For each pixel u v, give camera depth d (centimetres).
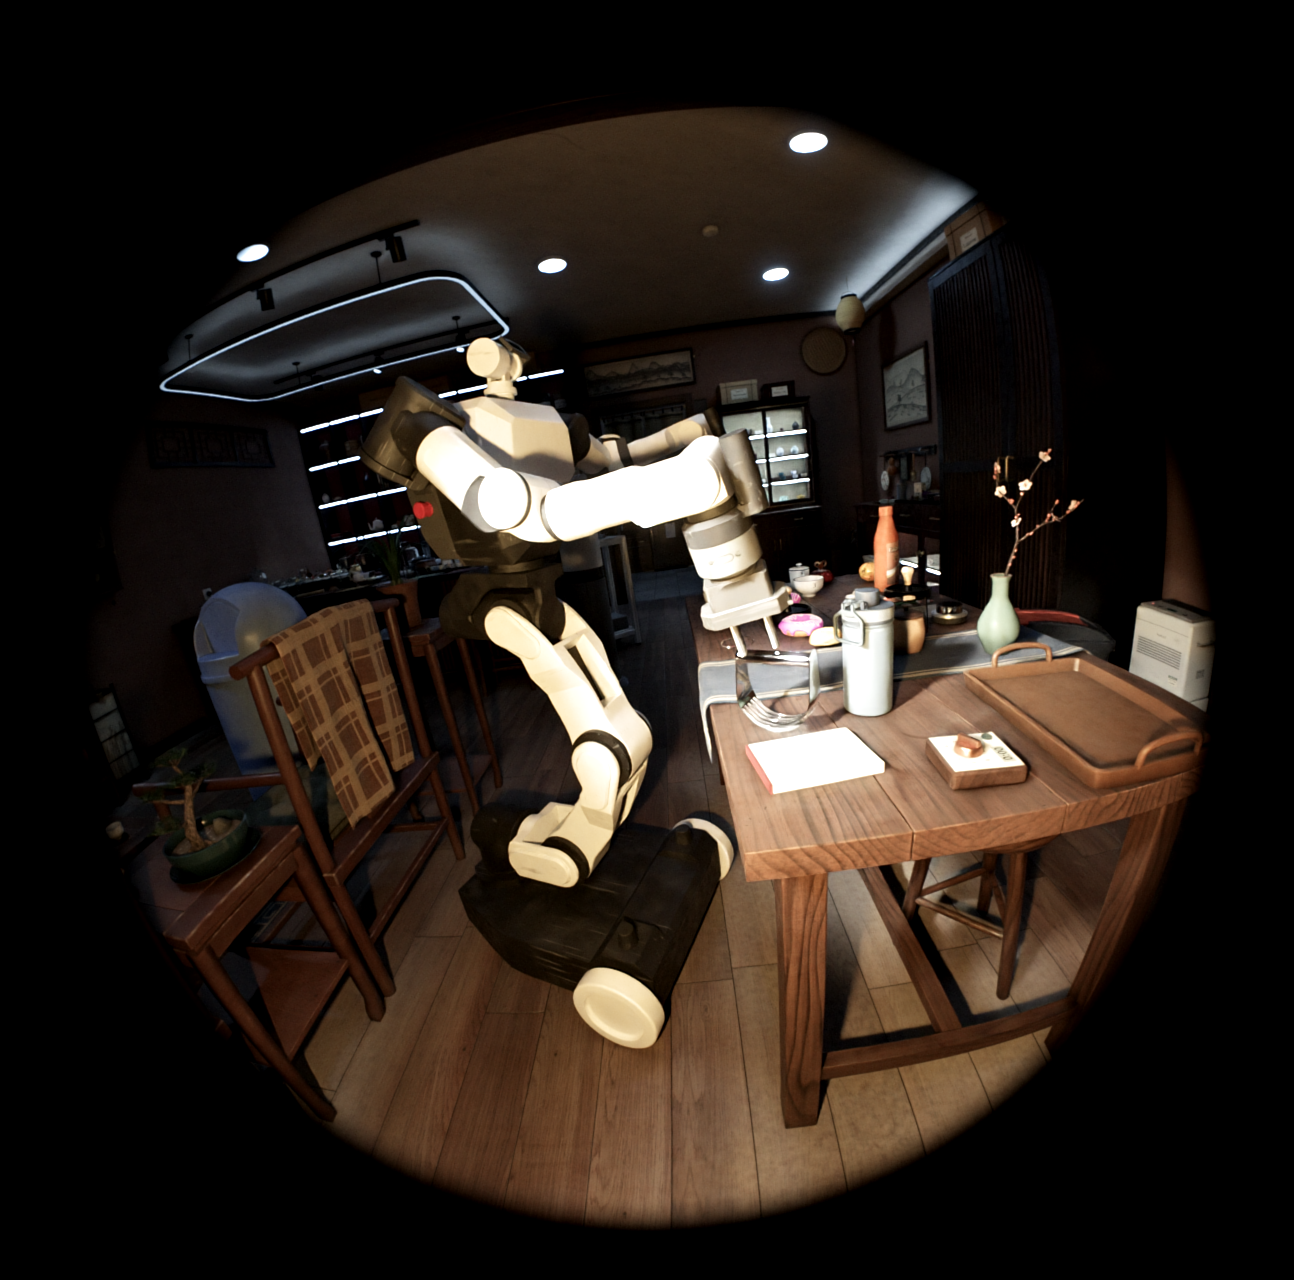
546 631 104.2
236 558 404.9
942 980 102.6
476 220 238.0
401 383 71.4
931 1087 80.7
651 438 133.0
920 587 138.8
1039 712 66.3
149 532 316.1
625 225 270.4
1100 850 125.8
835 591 157.5
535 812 136.8
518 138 175.5
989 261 182.7
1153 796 48.0
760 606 64.9
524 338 442.3
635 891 121.3
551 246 282.6
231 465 400.2
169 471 334.4
